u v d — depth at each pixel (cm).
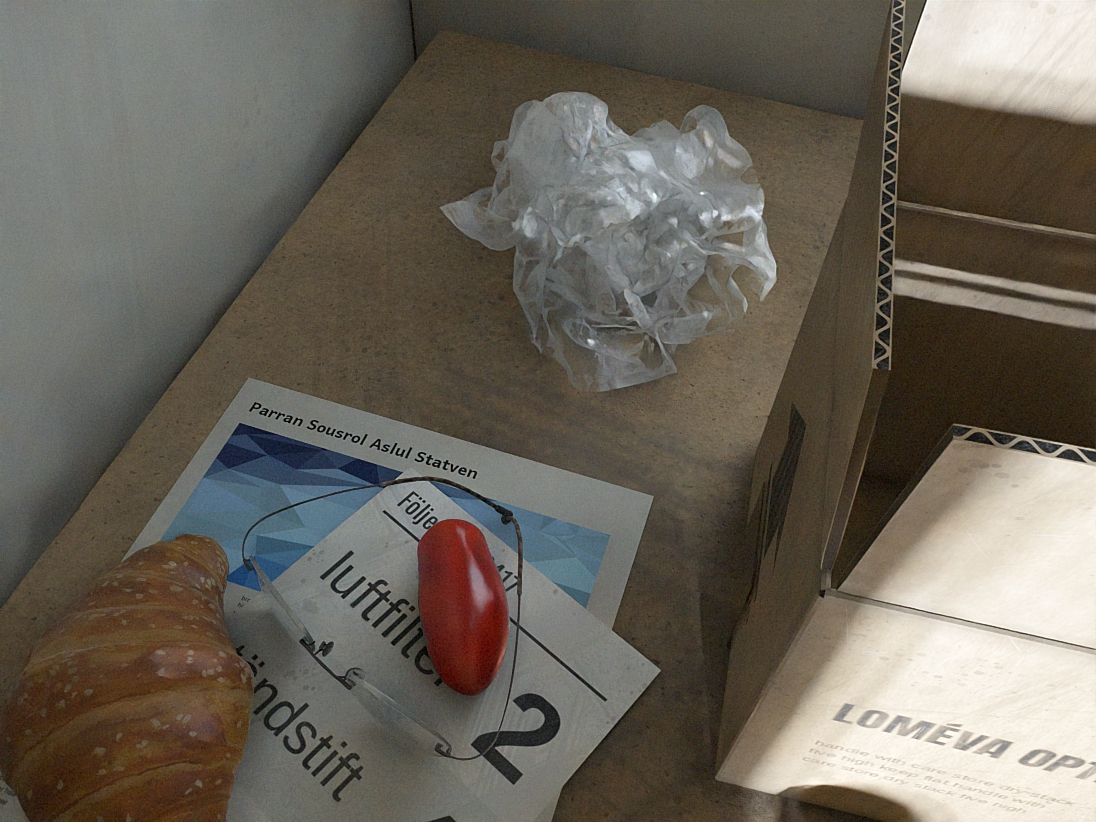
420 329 49.1
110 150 42.2
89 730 31.0
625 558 41.2
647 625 39.4
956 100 28.8
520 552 37.9
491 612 35.8
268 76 52.8
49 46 37.3
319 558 40.6
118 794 30.6
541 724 36.6
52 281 40.9
